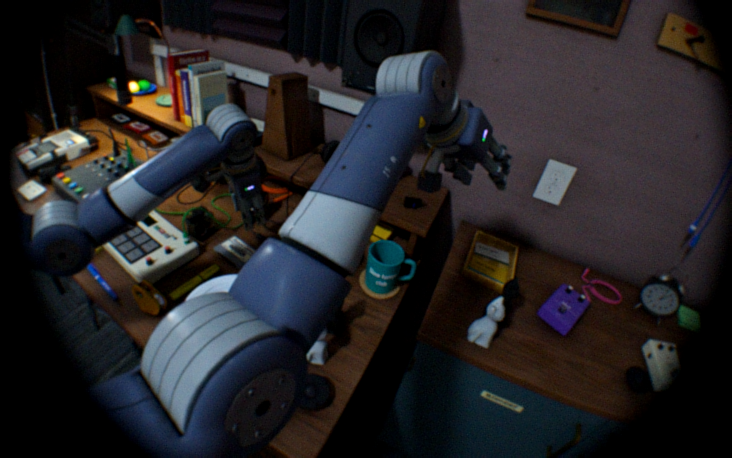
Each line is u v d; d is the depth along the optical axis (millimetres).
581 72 682
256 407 179
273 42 957
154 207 469
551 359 576
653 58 606
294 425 472
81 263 407
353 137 283
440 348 590
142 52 1308
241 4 970
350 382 551
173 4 1063
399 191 866
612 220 773
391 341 1063
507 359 569
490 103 797
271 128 895
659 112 639
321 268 224
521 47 717
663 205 704
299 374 208
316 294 218
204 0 994
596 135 718
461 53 779
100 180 841
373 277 712
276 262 221
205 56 1029
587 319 673
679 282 630
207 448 152
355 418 916
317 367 565
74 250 392
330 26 861
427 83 308
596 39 643
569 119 732
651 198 711
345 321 660
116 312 571
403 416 761
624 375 551
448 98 341
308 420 483
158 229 736
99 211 411
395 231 942
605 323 667
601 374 552
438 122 366
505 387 568
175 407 157
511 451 647
